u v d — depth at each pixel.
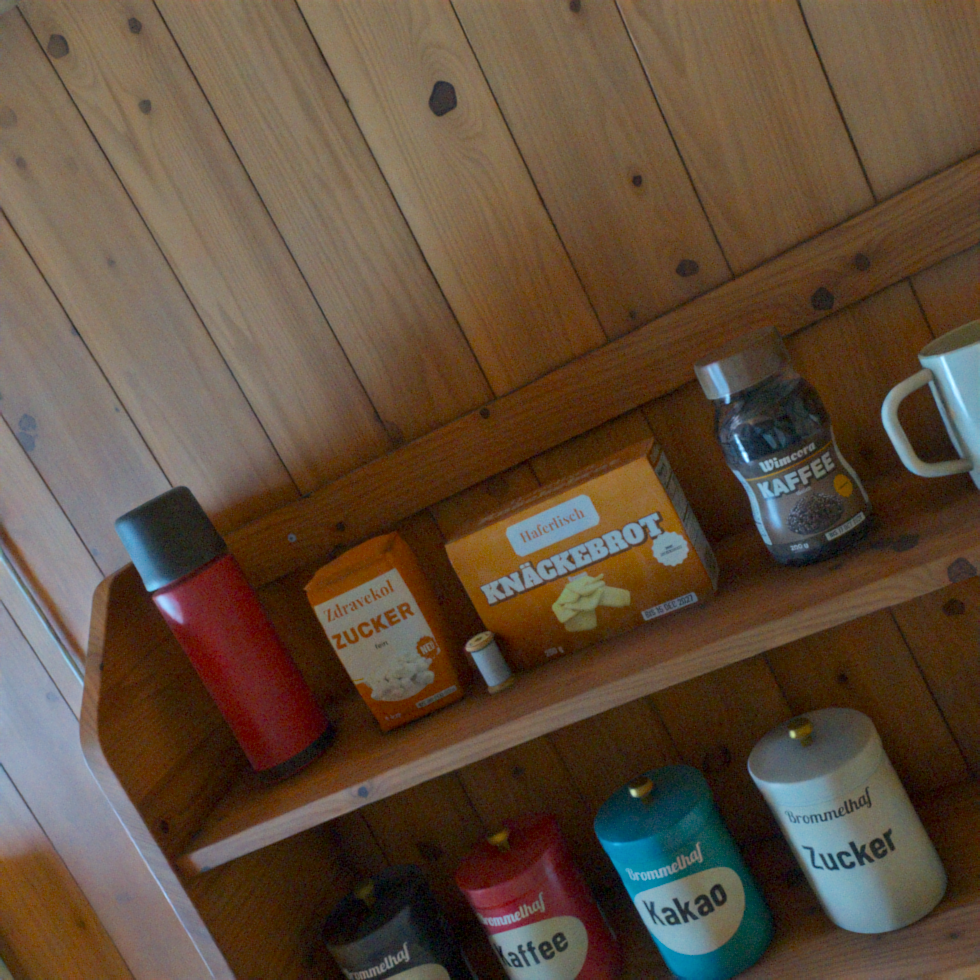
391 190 0.952
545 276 0.946
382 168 0.947
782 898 0.971
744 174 0.891
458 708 0.919
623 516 0.856
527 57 0.899
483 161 0.929
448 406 0.998
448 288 0.966
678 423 0.961
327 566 0.940
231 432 1.049
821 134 0.873
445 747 0.856
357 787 0.881
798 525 0.815
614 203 0.918
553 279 0.945
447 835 1.134
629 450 0.883
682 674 0.797
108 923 1.252
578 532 0.869
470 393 0.990
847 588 0.760
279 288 0.997
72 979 1.283
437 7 0.902
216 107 0.961
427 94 0.922
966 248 0.865
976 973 0.819
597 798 1.087
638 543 0.860
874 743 0.869
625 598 0.878
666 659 0.798
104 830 1.217
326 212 0.968
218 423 1.049
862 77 0.857
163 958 1.252
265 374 1.024
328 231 0.973
